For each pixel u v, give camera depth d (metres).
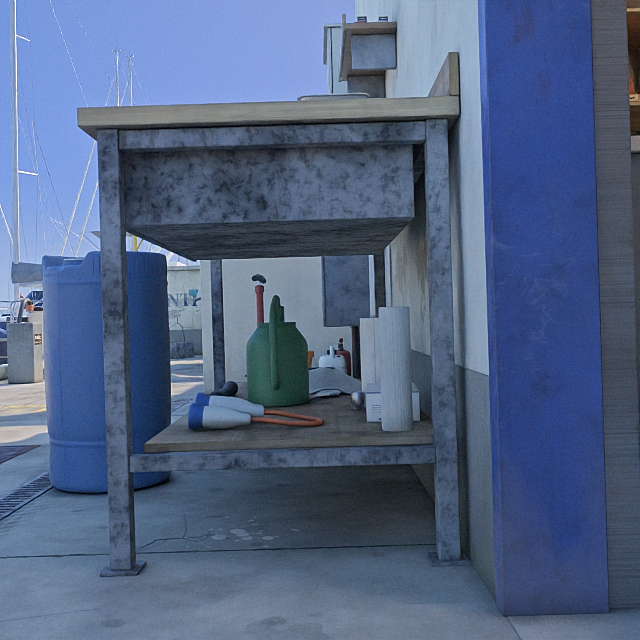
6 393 5.716
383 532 1.732
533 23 1.227
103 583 1.447
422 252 2.085
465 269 1.487
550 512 1.227
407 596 1.332
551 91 1.227
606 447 1.246
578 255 1.227
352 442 1.542
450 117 1.498
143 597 1.367
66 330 2.201
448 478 1.501
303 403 2.169
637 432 1.246
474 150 1.369
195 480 2.364
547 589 1.227
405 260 2.498
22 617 1.290
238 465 1.506
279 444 1.542
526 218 1.227
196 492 2.197
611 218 1.246
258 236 1.823
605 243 1.246
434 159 1.501
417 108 1.481
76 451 2.206
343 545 1.642
